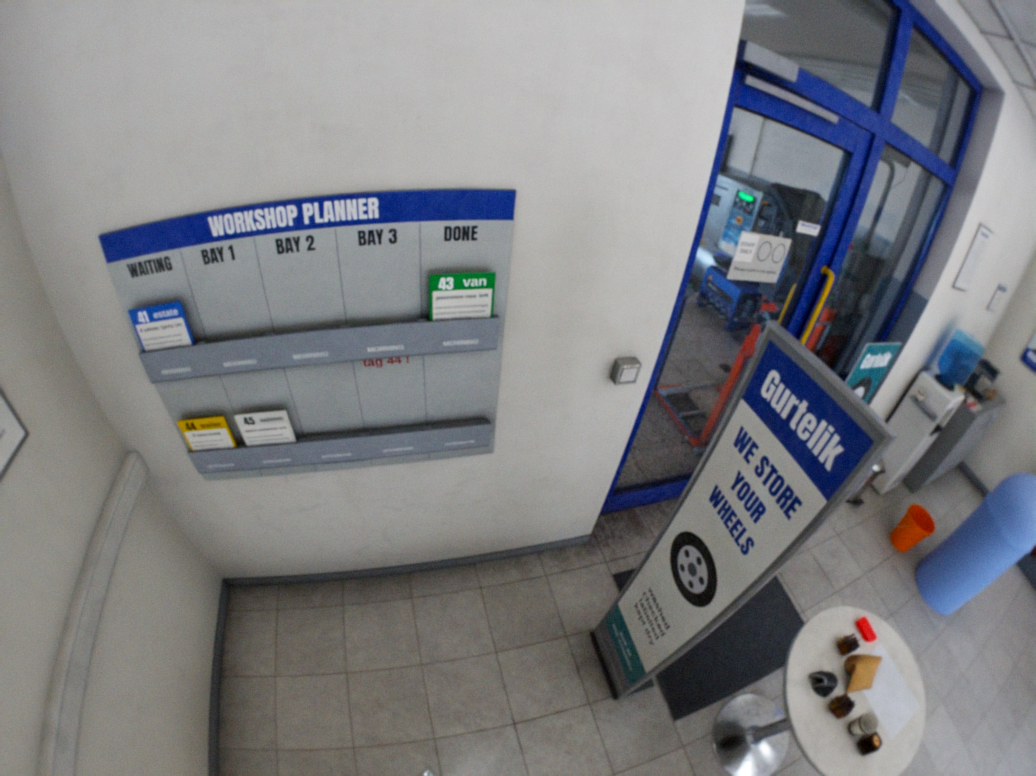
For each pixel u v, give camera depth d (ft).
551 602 6.218
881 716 2.619
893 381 6.947
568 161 3.061
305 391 3.783
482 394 4.347
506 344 4.081
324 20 1.976
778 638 5.638
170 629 3.748
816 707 2.856
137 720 2.553
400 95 2.464
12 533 1.780
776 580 6.528
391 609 5.885
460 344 3.701
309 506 4.892
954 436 7.014
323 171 2.668
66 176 1.916
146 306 2.785
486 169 2.972
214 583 5.219
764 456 2.612
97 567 2.633
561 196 3.247
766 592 6.341
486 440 4.557
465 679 5.172
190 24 1.670
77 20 1.251
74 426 2.763
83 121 1.742
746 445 2.786
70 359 2.743
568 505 6.201
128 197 2.248
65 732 1.525
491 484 5.418
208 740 3.631
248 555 5.281
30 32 1.091
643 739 4.551
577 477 5.786
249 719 4.189
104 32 1.418
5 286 1.837
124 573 3.175
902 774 3.343
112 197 2.190
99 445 3.136
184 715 3.379
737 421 2.867
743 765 4.068
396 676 5.091
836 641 3.385
